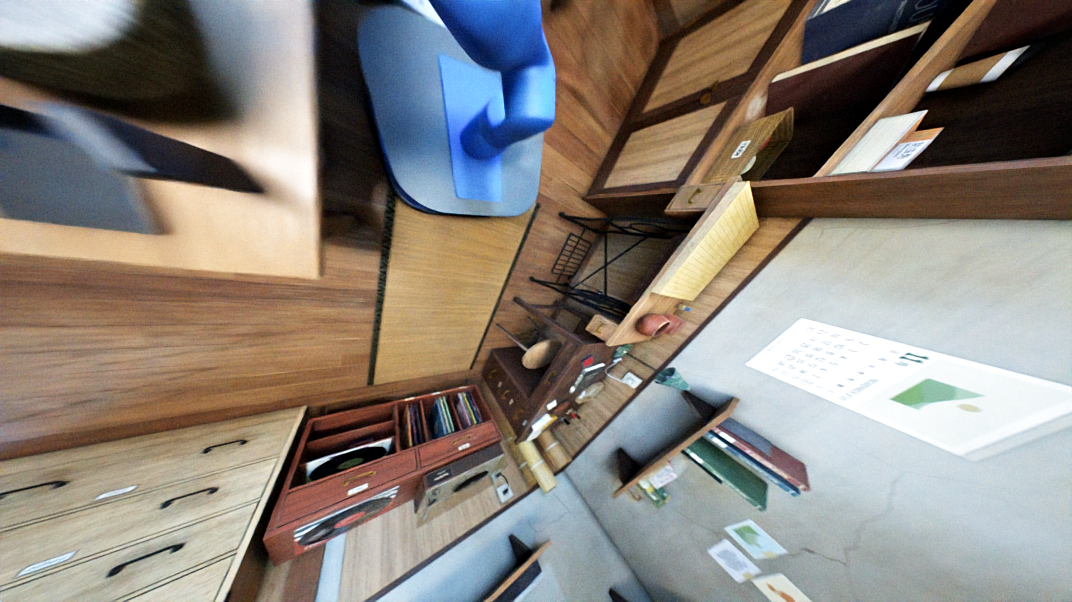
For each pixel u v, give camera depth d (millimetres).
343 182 670
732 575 780
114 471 688
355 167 663
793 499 687
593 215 1295
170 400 775
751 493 663
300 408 1048
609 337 839
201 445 808
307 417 1097
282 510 710
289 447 877
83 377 635
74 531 567
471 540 1016
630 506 1093
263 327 787
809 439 673
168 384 746
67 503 606
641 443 1077
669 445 978
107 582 514
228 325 733
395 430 1082
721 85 708
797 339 708
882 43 510
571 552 1069
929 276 548
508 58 205
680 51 829
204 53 125
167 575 542
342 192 682
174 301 637
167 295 623
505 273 1210
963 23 408
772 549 711
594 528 1193
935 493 519
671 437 975
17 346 546
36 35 86
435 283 1028
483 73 483
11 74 99
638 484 982
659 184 843
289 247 225
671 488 957
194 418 849
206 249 197
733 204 568
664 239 1075
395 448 1016
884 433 577
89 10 88
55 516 581
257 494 722
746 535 761
